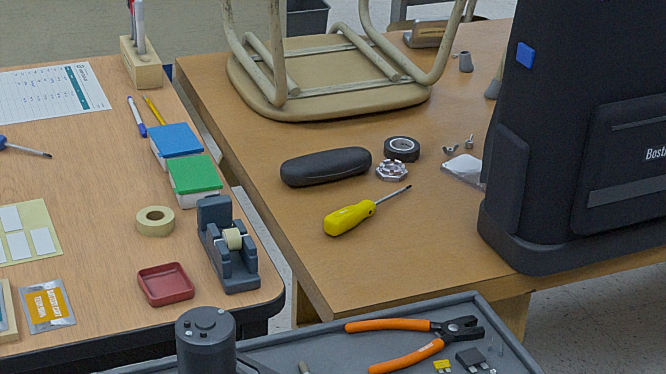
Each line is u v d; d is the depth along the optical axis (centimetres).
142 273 128.2
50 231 137.3
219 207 134.6
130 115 168.9
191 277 129.5
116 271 130.0
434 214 148.8
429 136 170.6
